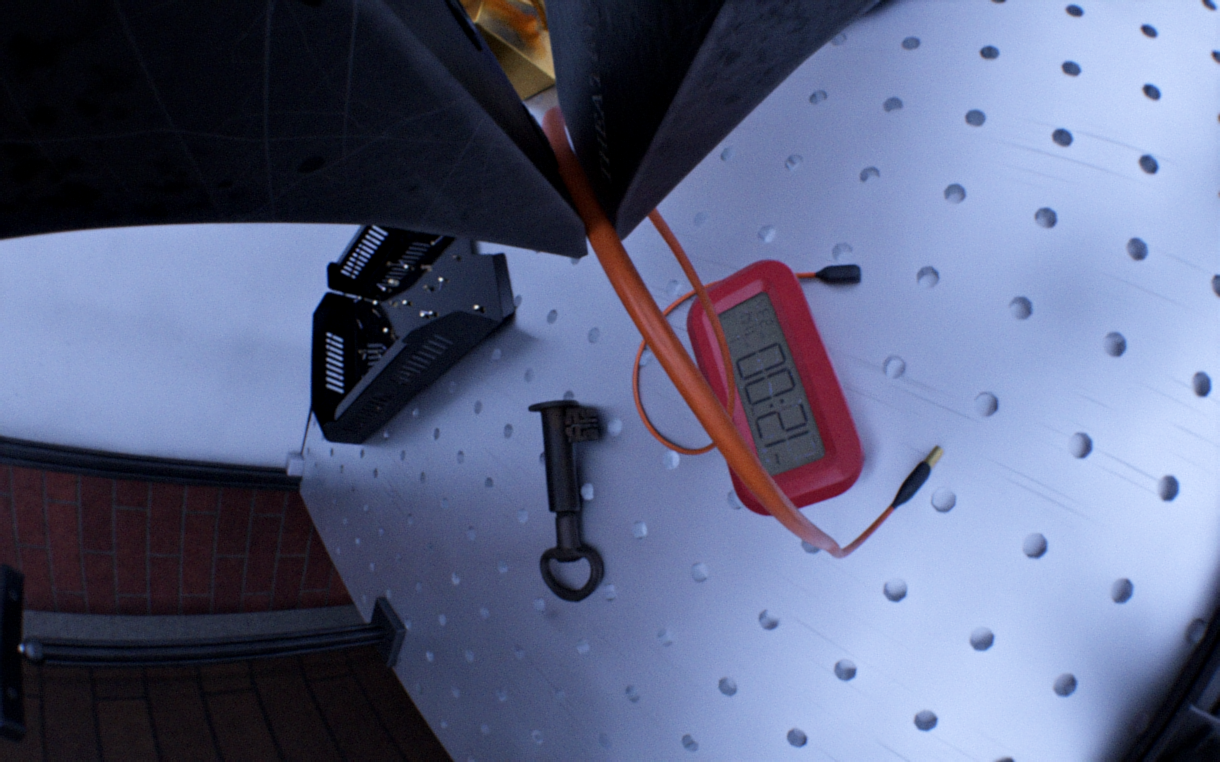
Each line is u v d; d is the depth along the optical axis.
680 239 0.340
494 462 0.429
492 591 0.408
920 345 0.233
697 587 0.293
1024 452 0.194
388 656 0.488
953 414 0.218
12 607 0.217
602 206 0.057
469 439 0.456
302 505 1.002
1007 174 0.209
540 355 0.411
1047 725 0.157
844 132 0.272
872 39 0.263
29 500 0.542
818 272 0.267
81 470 0.475
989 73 0.214
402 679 0.487
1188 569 0.129
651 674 0.301
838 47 0.278
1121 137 0.166
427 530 0.483
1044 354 0.192
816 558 0.251
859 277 0.253
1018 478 0.194
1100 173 0.175
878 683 0.217
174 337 0.565
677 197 0.347
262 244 0.619
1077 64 0.179
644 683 0.303
